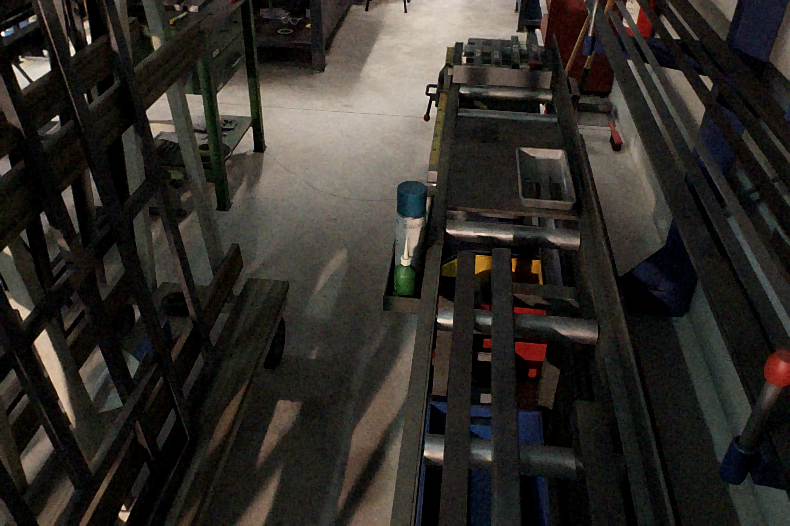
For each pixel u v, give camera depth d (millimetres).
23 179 1264
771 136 2205
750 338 1019
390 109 4467
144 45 3023
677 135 1633
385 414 2345
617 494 994
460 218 2703
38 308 1289
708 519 2043
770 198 1373
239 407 1953
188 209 3395
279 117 4319
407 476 1085
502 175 1885
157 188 1693
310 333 2672
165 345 1657
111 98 1556
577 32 4477
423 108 4494
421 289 1615
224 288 2251
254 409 2348
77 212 2069
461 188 1820
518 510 980
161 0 1840
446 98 2414
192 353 2010
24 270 1307
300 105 4482
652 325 2764
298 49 5377
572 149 2056
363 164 3832
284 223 3313
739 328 1037
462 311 1390
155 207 3321
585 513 995
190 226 3270
